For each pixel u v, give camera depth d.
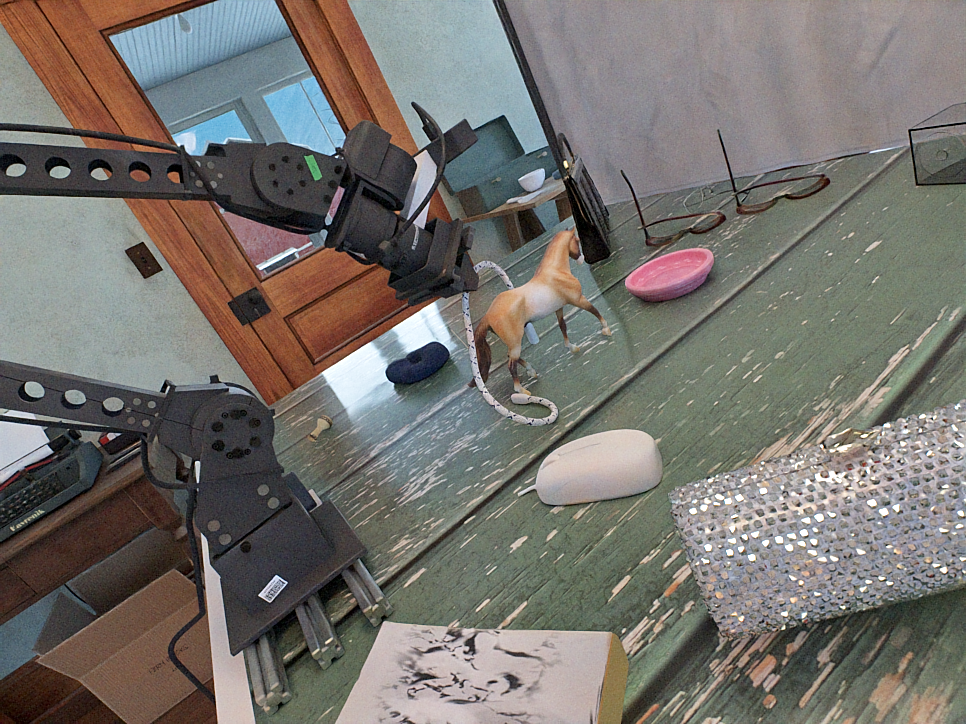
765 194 0.951
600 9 1.151
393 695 0.340
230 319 2.046
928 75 0.792
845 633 0.282
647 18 1.082
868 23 0.809
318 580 0.490
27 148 0.392
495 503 0.517
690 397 0.526
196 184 0.452
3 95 1.667
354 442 0.804
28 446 1.515
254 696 0.435
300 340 2.204
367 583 0.464
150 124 1.859
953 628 0.261
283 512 0.488
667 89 1.135
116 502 1.389
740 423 0.461
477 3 2.364
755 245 0.776
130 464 1.446
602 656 0.299
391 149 0.534
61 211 1.776
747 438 0.441
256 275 2.090
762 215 0.868
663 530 0.397
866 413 0.407
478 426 0.671
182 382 2.015
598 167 1.416
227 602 0.525
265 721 0.407
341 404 0.987
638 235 1.079
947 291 0.490
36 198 1.740
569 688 0.292
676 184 1.249
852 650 0.273
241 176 0.472
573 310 0.875
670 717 0.284
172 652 0.510
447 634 0.363
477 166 2.419
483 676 0.323
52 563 1.340
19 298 1.754
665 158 1.232
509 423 0.643
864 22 0.812
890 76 0.824
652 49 1.110
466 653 0.343
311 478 0.760
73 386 0.419
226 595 0.537
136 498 1.403
